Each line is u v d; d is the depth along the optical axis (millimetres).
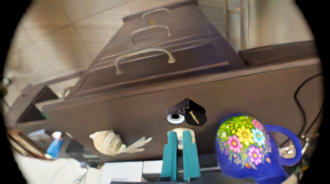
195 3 703
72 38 912
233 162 193
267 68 193
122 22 844
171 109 240
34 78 1154
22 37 883
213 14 797
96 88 307
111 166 398
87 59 1025
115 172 382
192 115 234
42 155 966
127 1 763
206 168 331
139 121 280
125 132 309
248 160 181
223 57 267
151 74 292
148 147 353
